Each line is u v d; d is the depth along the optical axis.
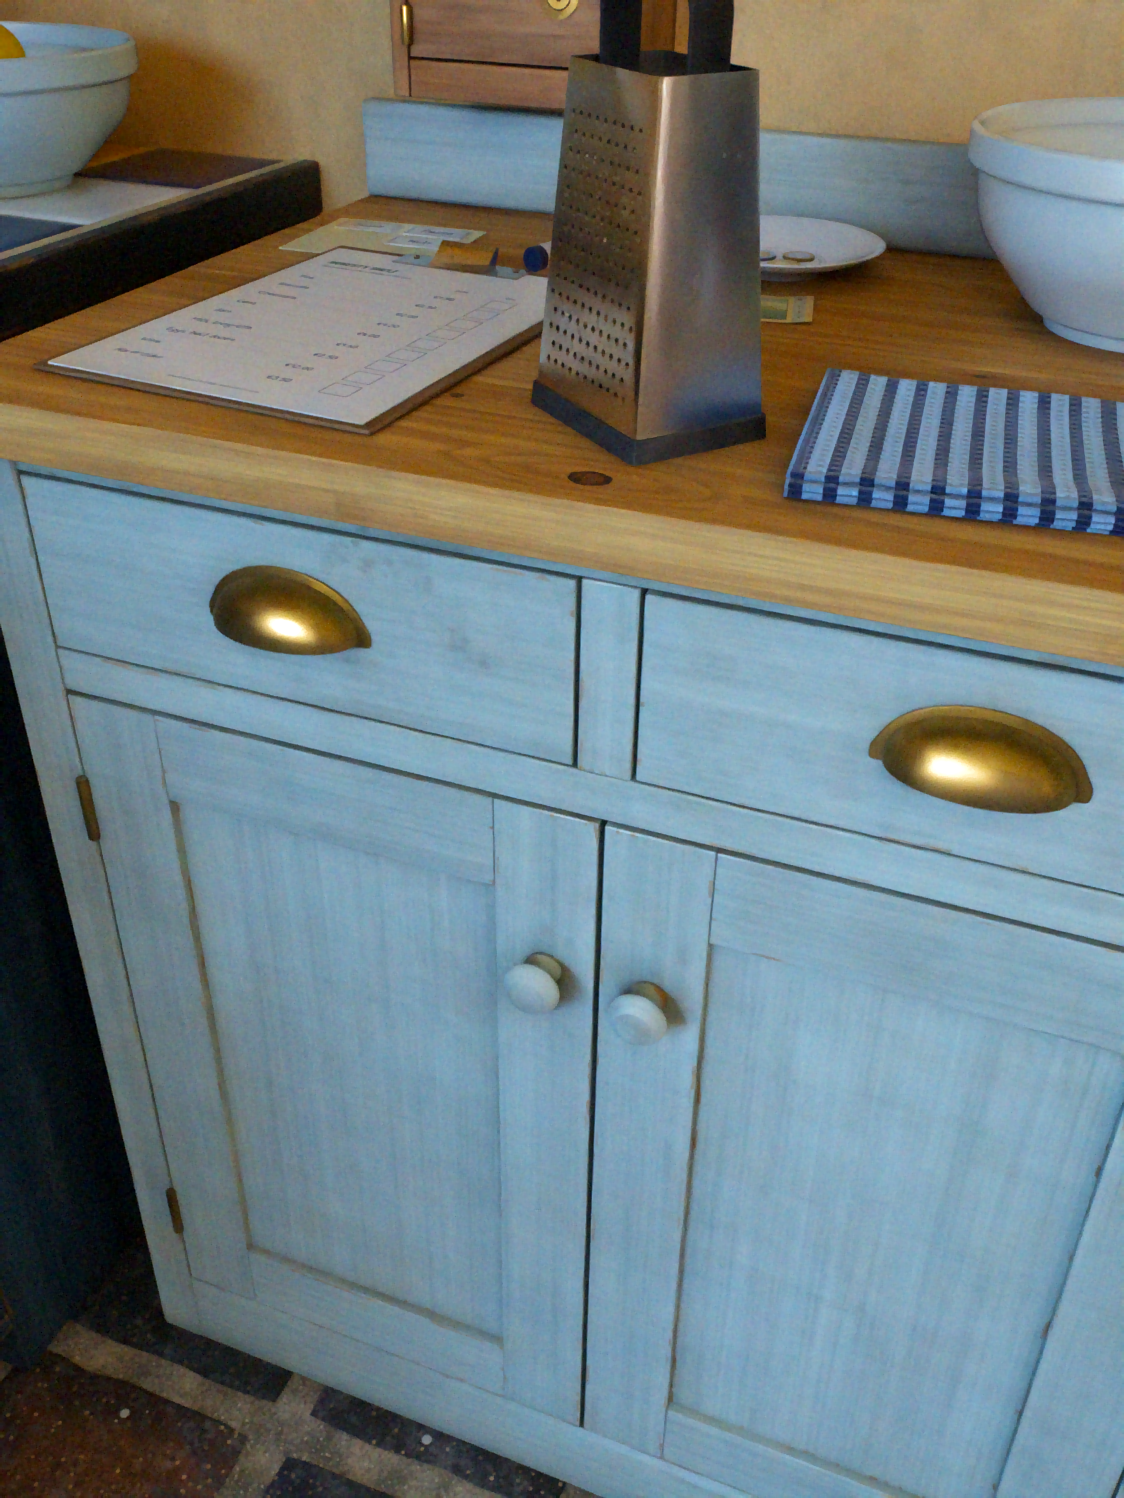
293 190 1.175
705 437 0.689
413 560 0.721
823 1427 0.983
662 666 0.697
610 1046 0.853
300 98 1.181
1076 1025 0.715
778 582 0.621
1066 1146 0.769
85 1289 1.271
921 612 0.603
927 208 1.022
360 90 1.158
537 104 0.989
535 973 0.810
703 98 0.612
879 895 0.719
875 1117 0.812
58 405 0.736
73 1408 1.188
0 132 0.988
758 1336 0.958
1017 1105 0.767
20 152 1.011
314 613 0.745
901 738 0.655
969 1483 0.953
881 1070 0.791
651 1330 0.988
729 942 0.774
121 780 0.897
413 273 0.952
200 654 0.813
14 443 0.749
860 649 0.650
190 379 0.760
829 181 1.038
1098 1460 0.879
